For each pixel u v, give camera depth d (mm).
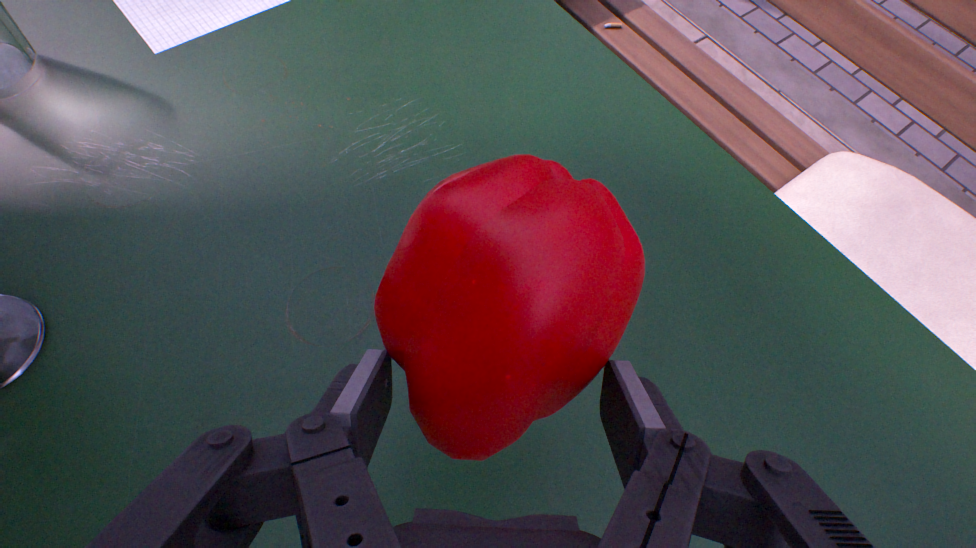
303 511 81
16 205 291
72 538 221
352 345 273
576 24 415
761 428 274
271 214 305
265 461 102
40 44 349
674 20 1558
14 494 226
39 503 226
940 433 283
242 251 292
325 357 268
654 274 312
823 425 278
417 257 124
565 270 110
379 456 248
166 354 261
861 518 257
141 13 372
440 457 251
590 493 250
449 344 118
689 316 301
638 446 114
